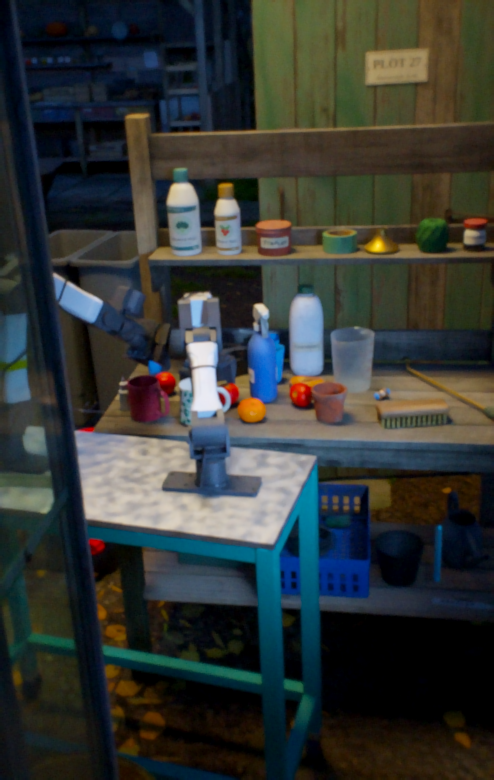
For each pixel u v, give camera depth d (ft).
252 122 38.641
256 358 7.290
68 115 33.653
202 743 7.429
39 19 34.337
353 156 7.527
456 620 8.732
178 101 30.239
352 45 9.296
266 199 9.909
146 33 33.904
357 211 9.981
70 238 12.885
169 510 5.619
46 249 3.063
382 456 6.913
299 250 7.777
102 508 5.685
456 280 10.323
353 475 11.329
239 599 7.666
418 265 10.243
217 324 6.301
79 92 33.573
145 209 7.949
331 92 9.474
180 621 8.895
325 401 6.922
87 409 12.381
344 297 10.380
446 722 7.524
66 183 33.592
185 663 7.323
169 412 7.365
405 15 9.195
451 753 7.221
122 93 34.930
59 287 6.205
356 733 7.452
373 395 7.488
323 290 10.341
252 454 6.278
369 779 7.018
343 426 6.957
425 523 10.369
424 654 8.301
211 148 7.689
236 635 8.667
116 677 8.200
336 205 9.951
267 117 9.562
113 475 6.090
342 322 10.503
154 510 5.629
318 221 10.018
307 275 10.266
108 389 11.971
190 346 6.207
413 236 7.749
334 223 10.031
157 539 5.478
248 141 7.615
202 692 7.973
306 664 6.829
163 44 32.483
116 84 33.178
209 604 9.138
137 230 8.040
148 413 7.182
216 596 7.715
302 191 9.881
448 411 6.875
